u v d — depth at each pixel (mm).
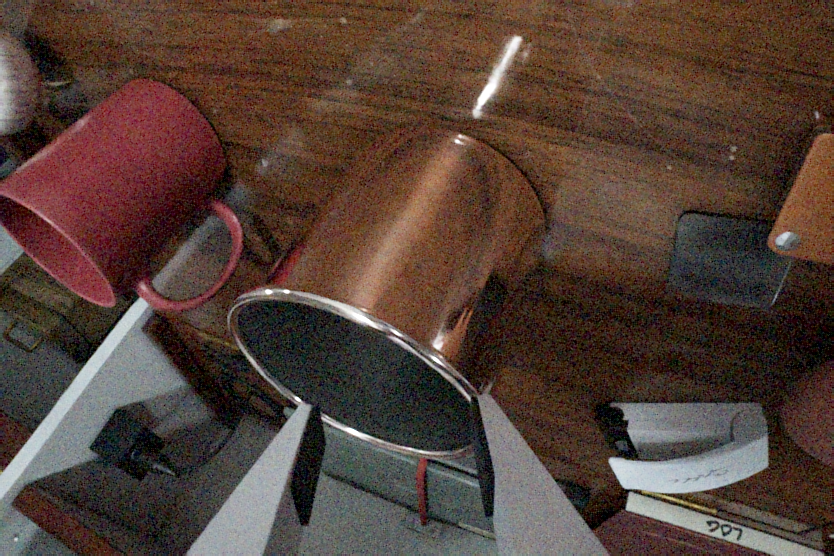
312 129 219
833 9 107
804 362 203
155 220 222
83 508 475
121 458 460
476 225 162
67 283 241
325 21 172
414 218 155
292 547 100
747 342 210
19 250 985
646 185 174
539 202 194
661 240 190
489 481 103
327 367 220
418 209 158
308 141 226
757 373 222
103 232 196
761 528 356
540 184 195
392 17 161
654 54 136
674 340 231
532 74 159
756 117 135
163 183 221
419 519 619
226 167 266
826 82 119
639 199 180
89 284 245
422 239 151
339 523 627
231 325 169
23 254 790
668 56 134
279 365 203
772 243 158
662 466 249
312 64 190
